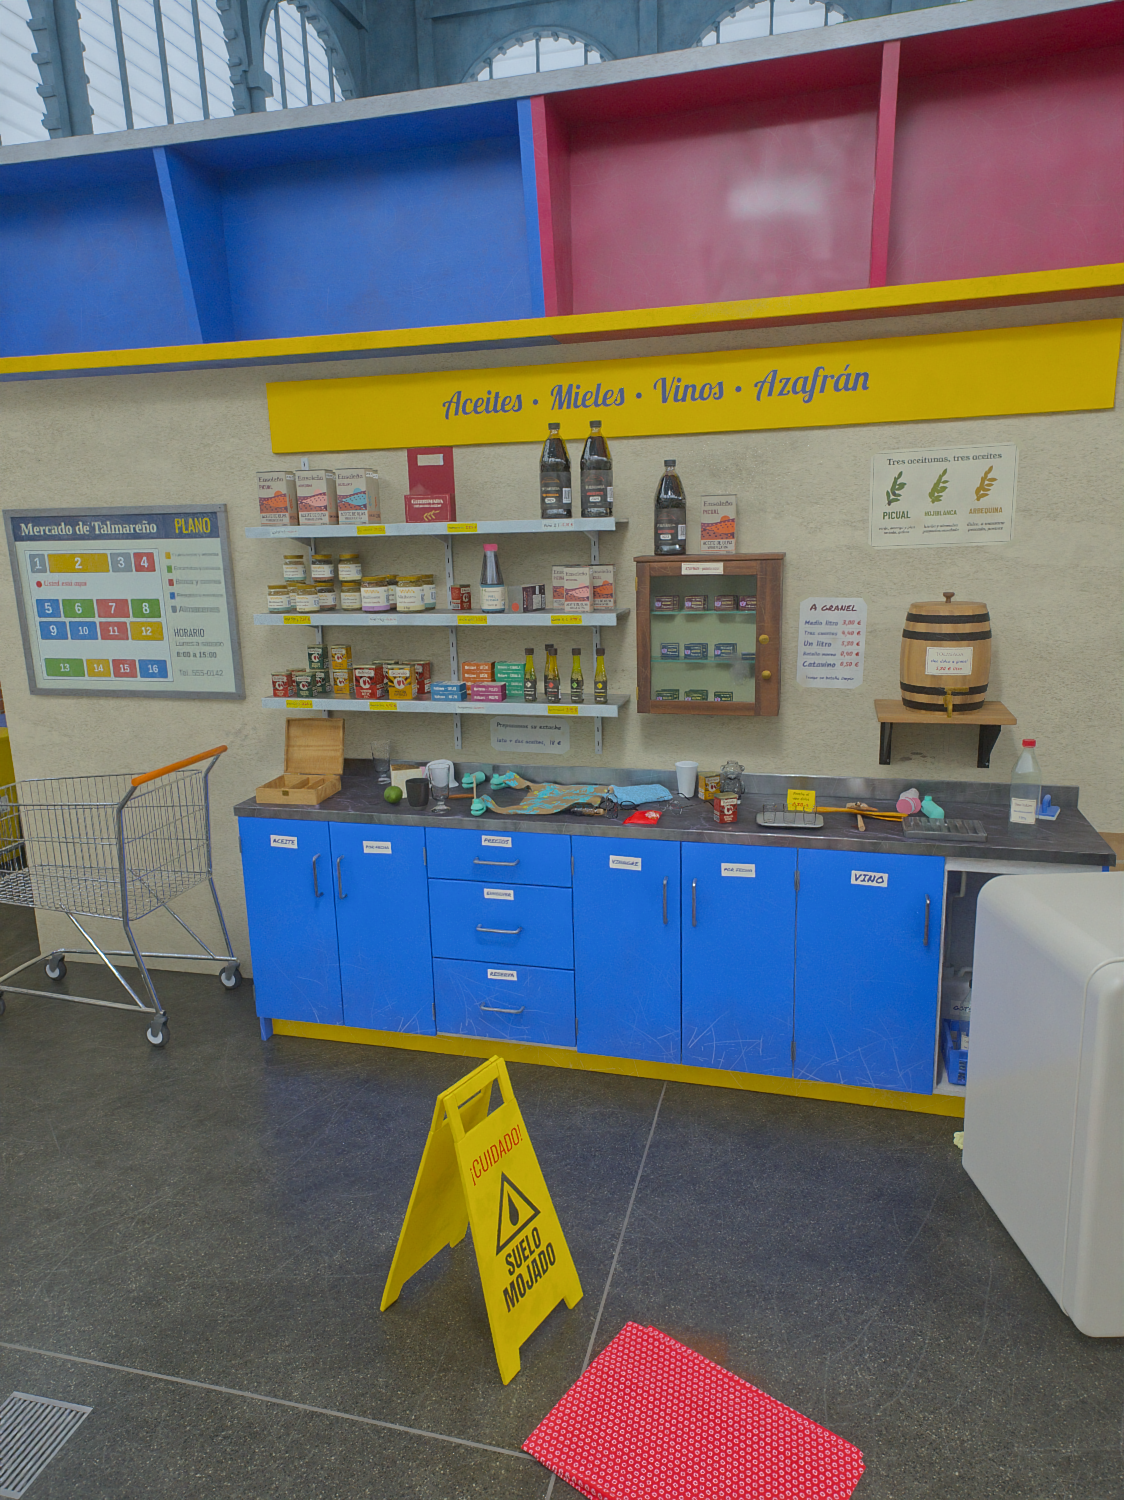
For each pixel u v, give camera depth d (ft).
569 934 10.590
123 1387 7.286
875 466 10.231
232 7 28.398
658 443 10.744
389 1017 11.410
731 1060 10.415
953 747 10.632
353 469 10.951
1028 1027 7.780
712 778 10.991
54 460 12.726
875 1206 8.887
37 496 12.906
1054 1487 6.391
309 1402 7.095
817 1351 7.394
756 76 9.266
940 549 10.246
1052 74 9.165
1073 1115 7.196
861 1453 6.600
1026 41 8.838
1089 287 8.870
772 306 9.529
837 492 10.382
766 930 10.008
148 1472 6.643
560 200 10.058
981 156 9.429
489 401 11.048
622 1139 9.906
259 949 11.676
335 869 11.172
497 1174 7.455
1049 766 10.427
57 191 11.909
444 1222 8.152
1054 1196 7.517
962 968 10.869
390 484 11.633
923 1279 8.053
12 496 13.002
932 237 9.666
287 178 11.164
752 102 9.819
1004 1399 6.994
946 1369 7.231
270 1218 8.948
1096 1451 6.624
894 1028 9.883
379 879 11.052
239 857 13.313
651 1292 7.971
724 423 10.457
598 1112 10.363
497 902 10.731
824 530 10.495
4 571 13.287
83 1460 6.750
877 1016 9.902
